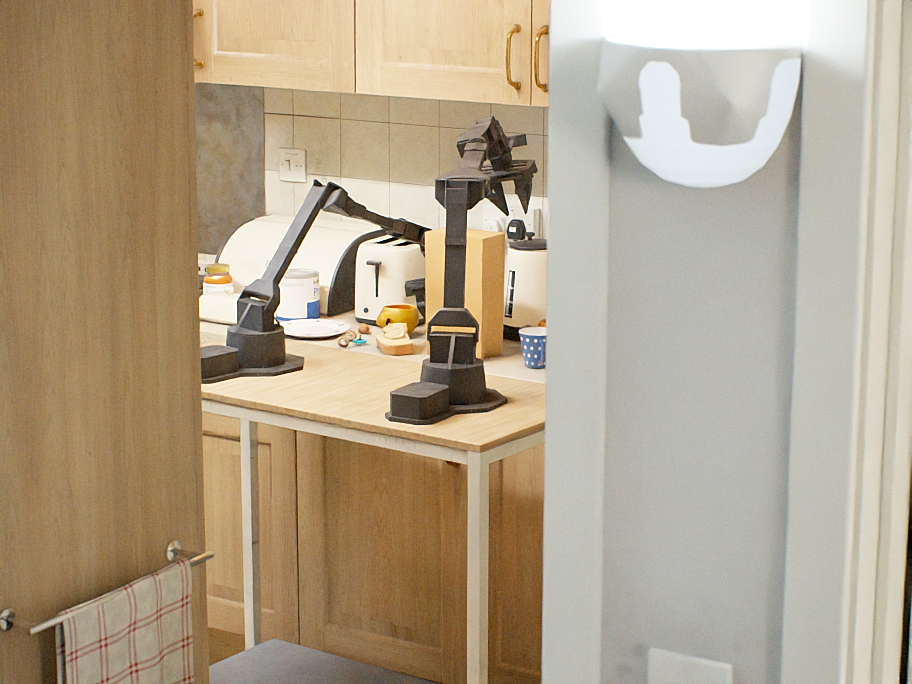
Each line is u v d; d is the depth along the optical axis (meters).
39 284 2.872
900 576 1.975
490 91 4.941
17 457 2.875
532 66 4.871
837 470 1.890
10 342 2.838
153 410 3.107
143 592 3.025
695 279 1.946
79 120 2.900
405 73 5.054
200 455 3.216
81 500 2.996
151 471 3.120
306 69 5.201
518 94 4.903
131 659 3.024
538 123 5.262
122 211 2.998
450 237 4.329
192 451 3.196
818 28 1.824
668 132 1.838
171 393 3.138
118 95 2.961
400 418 4.212
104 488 3.035
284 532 5.172
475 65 4.958
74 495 2.982
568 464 2.036
